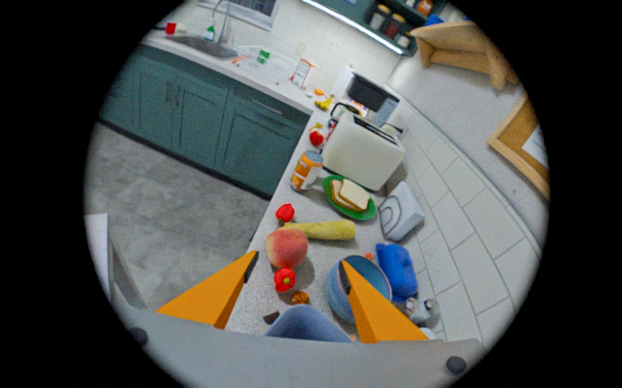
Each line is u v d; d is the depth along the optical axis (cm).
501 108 44.4
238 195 168.5
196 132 143.3
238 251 133.5
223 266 121.9
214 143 146.4
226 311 8.5
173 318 6.6
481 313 31.0
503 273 30.6
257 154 148.9
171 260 109.7
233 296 9.5
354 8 107.8
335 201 60.0
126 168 135.6
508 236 32.4
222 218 146.0
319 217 54.3
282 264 35.2
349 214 58.9
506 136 39.7
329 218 55.8
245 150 148.0
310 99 135.3
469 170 47.6
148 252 106.1
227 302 8.6
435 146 64.9
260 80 119.7
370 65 152.6
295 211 51.9
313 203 57.5
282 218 45.3
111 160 133.0
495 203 37.6
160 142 150.8
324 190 61.2
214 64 110.0
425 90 88.3
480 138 48.5
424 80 93.1
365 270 42.6
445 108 68.5
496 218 36.2
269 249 35.5
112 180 123.4
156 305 90.4
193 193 149.6
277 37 147.5
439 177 57.4
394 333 8.0
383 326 8.4
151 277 98.2
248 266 12.4
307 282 39.2
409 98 102.1
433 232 51.1
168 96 127.6
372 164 69.6
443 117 67.7
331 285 35.0
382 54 146.7
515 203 34.0
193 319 7.0
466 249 40.0
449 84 71.2
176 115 135.7
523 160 33.5
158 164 152.7
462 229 43.1
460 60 66.1
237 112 130.6
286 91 125.2
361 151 67.3
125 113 138.4
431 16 78.4
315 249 46.0
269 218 46.6
